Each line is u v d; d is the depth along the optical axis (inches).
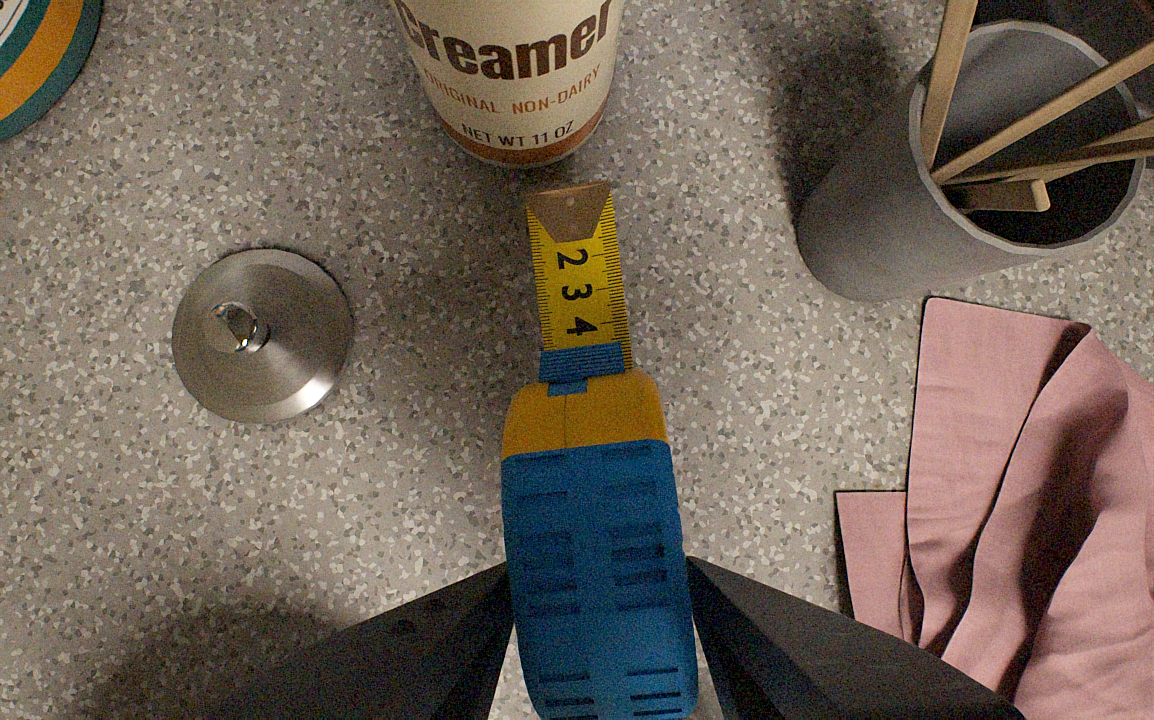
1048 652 7.53
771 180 9.24
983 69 6.60
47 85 8.61
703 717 8.44
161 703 8.22
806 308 9.06
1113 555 7.75
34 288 8.70
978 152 6.33
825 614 3.68
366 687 2.83
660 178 9.18
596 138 9.21
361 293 8.86
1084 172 6.46
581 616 4.18
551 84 6.88
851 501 8.71
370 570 8.48
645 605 4.17
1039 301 9.20
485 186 9.08
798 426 8.89
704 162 9.23
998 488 8.76
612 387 4.88
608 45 7.08
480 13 5.53
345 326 8.60
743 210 9.18
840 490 8.82
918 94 5.84
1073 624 7.61
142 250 8.81
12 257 8.74
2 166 8.86
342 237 8.93
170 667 8.27
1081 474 8.66
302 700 2.68
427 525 8.57
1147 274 9.31
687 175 9.20
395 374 8.76
